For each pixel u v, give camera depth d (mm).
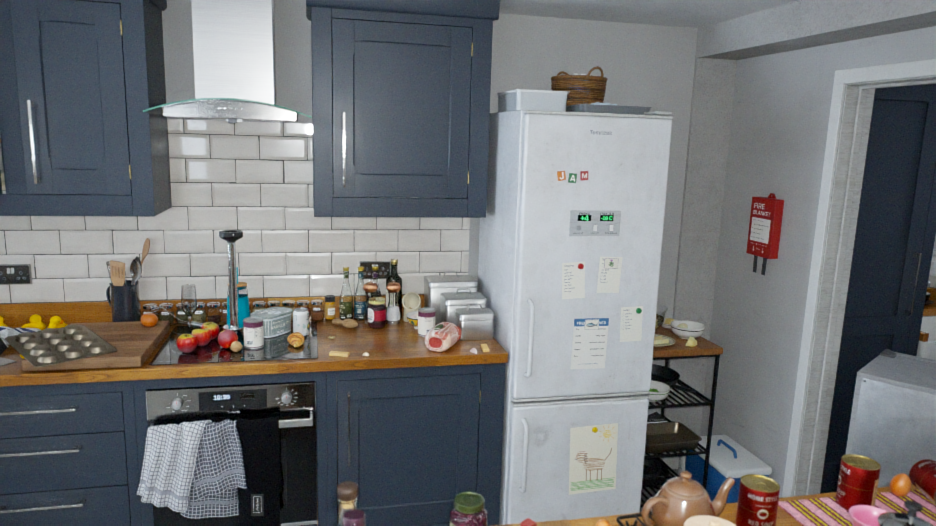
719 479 3115
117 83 2486
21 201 2489
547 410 2727
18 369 2363
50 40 2412
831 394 2945
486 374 2730
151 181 2575
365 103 2707
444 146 2810
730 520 1547
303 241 3064
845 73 2667
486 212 3062
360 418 2654
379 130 2739
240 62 2648
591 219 2613
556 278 2629
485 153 2845
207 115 2507
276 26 2881
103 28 2442
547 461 2771
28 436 2382
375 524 2743
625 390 2791
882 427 2739
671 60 3308
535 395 2702
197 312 2948
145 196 2580
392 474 2729
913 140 3008
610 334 2727
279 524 2538
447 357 2652
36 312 2862
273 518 2518
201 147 2894
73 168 2505
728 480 1463
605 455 2827
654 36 3266
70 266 2866
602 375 2753
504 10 3004
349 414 2594
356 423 2645
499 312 2871
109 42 2455
